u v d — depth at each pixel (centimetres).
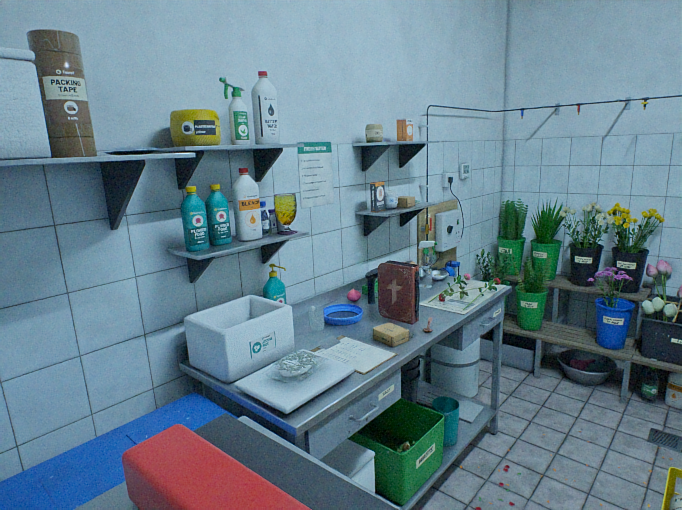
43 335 124.1
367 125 207.2
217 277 165.1
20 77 88.7
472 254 328.8
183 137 133.4
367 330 177.6
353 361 151.1
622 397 267.4
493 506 195.1
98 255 132.6
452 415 207.7
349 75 205.6
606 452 225.6
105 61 127.5
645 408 261.0
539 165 331.3
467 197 311.0
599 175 306.2
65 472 110.2
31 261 119.7
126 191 121.1
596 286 305.7
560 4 300.9
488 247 349.3
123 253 138.1
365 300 213.1
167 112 143.3
